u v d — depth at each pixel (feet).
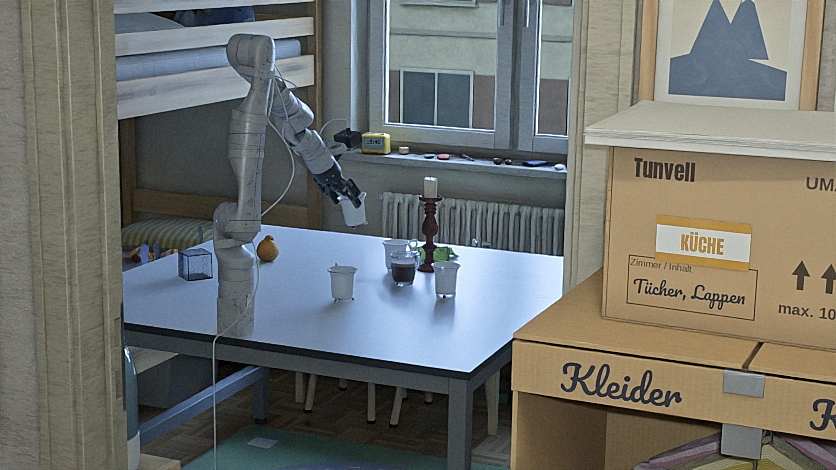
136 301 12.110
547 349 4.658
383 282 12.941
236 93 16.053
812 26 5.313
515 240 17.199
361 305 12.106
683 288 4.730
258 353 11.021
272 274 13.176
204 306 11.983
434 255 13.741
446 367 10.375
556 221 16.712
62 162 6.940
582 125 5.821
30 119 6.948
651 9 5.553
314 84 17.838
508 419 16.123
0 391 7.449
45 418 7.286
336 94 17.978
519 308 12.100
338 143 12.132
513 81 17.326
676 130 4.580
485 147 17.551
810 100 5.369
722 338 4.676
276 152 18.517
